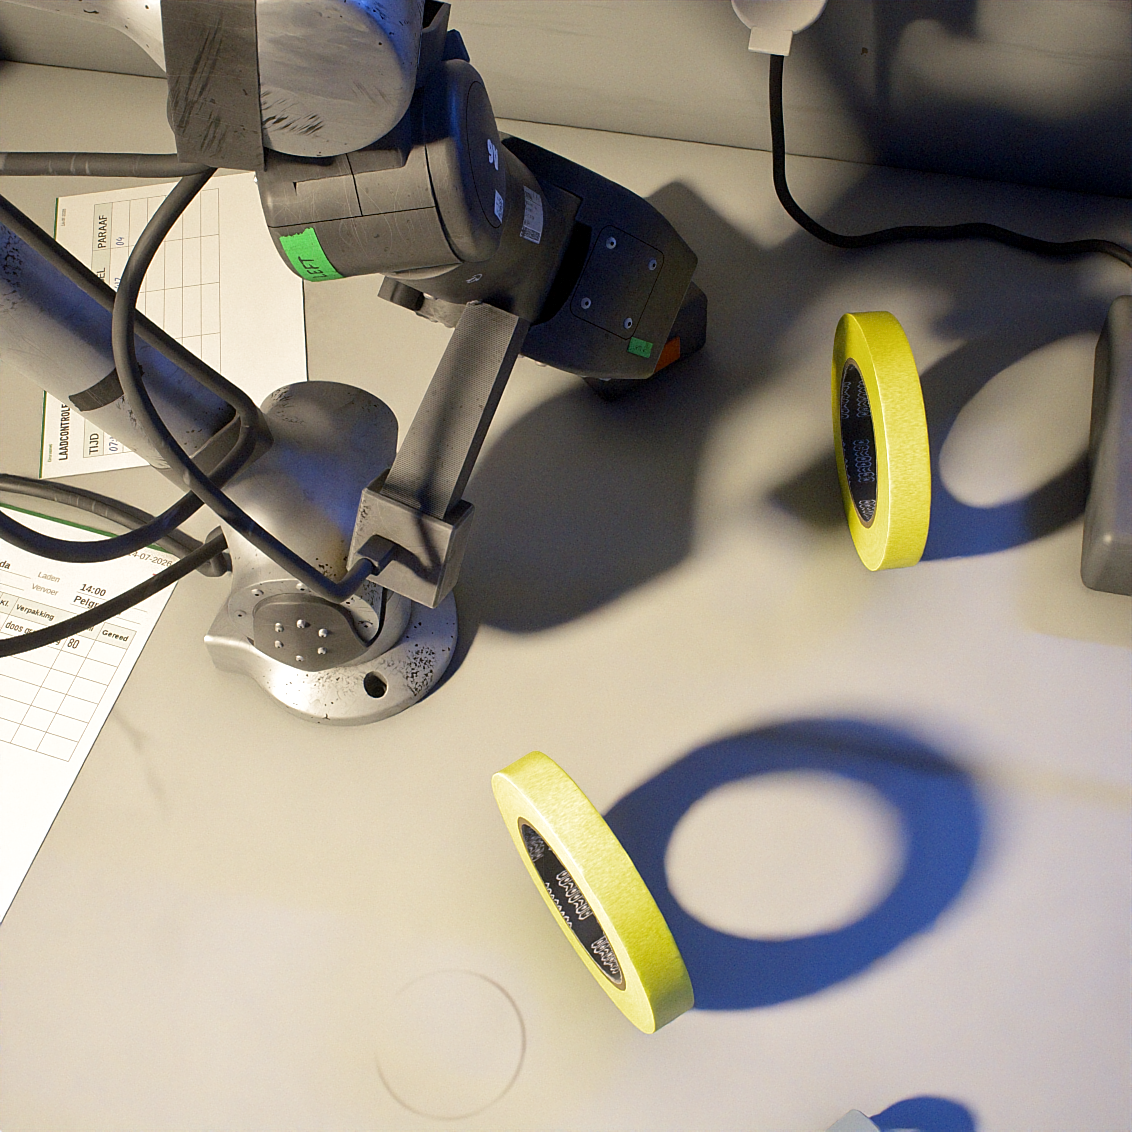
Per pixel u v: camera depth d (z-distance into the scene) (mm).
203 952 741
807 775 773
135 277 544
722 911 740
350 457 717
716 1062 705
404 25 470
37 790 786
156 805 780
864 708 789
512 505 860
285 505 690
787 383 894
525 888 750
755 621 817
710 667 805
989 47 888
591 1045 711
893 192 964
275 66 468
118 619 835
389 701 791
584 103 989
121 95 1039
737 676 802
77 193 995
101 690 813
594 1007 720
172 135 1018
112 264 962
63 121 1029
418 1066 710
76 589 845
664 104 976
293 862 762
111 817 778
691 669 805
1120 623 807
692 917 739
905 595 821
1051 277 924
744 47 926
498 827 766
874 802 764
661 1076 703
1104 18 855
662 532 847
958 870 744
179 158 502
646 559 839
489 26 954
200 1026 723
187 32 460
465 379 656
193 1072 713
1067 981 715
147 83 1044
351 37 461
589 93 981
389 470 675
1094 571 799
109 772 790
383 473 672
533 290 675
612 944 640
